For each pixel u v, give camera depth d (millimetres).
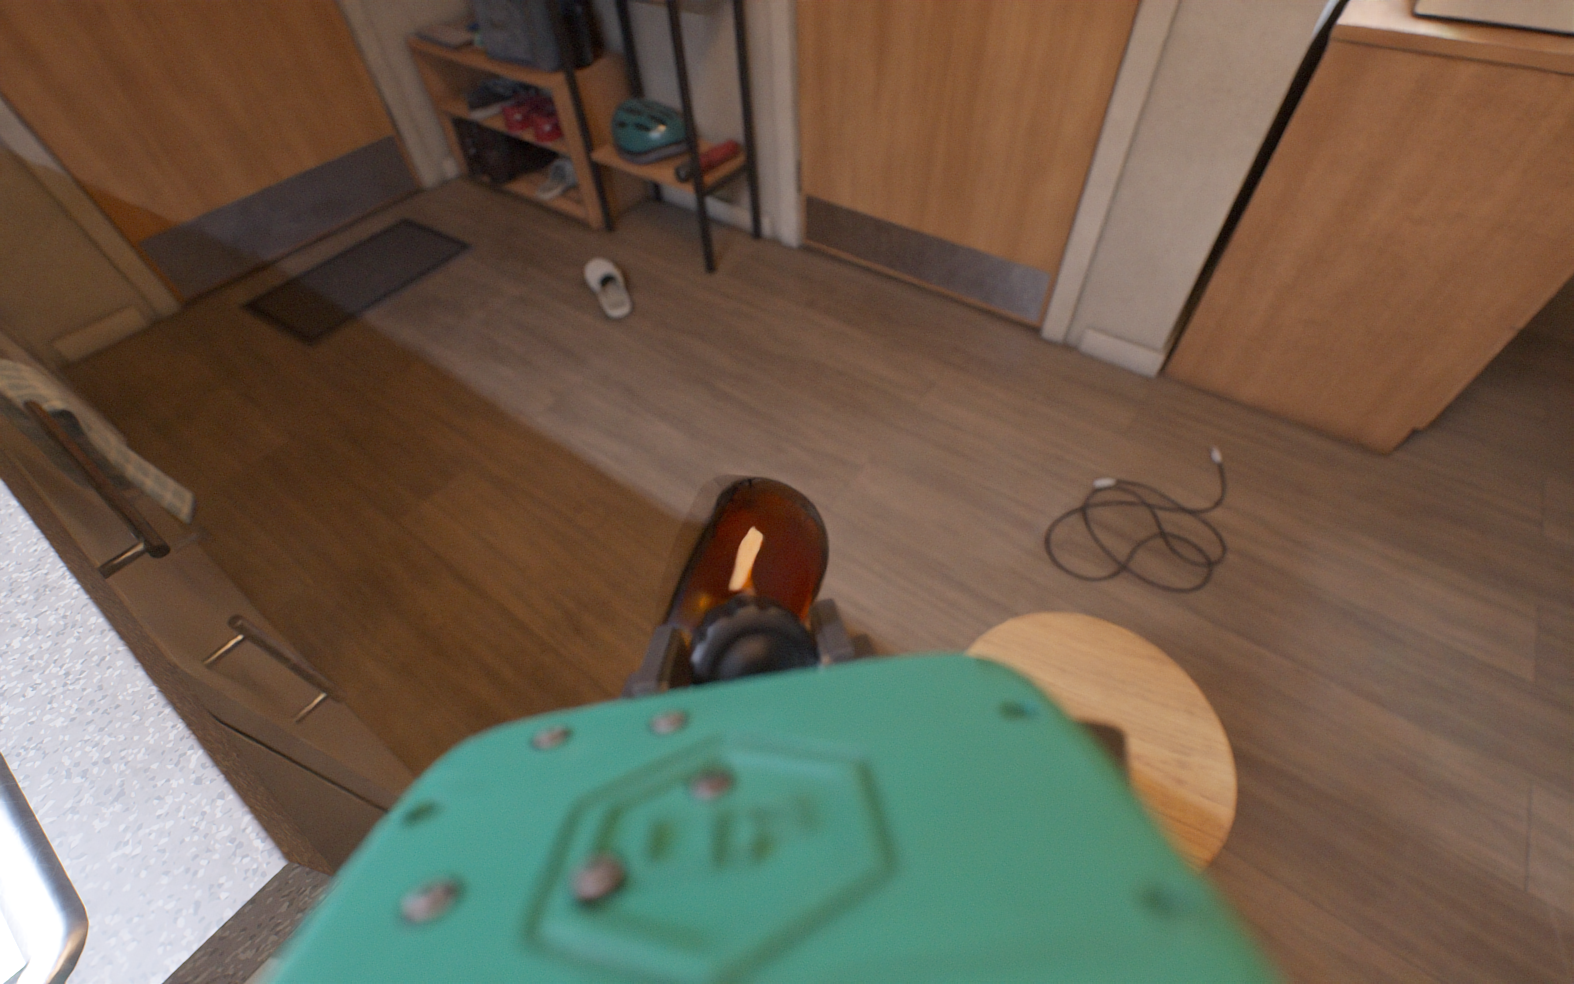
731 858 73
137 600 573
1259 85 1231
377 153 2347
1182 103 1318
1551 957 932
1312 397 1535
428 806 94
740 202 2207
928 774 81
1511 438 1535
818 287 2024
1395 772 1092
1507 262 1193
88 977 232
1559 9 1023
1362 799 1069
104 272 1913
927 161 1723
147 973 232
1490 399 1615
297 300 2081
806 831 75
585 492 1544
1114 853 67
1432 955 939
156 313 2046
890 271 2020
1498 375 1666
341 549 1468
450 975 62
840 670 113
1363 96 1169
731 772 89
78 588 336
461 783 97
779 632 161
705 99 2023
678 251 2184
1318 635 1249
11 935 239
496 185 2523
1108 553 1376
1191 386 1686
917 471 1544
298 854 266
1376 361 1413
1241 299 1494
